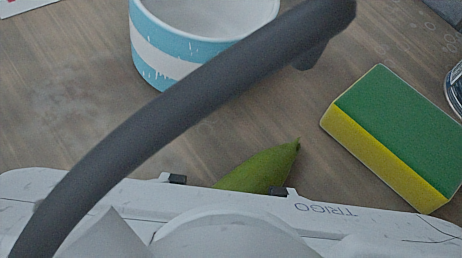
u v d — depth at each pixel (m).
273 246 0.092
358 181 0.295
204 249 0.088
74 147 0.268
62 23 0.322
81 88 0.293
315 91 0.334
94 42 0.318
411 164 0.274
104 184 0.064
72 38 0.316
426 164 0.276
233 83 0.060
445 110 0.351
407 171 0.275
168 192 0.176
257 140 0.298
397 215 0.185
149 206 0.159
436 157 0.281
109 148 0.062
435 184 0.269
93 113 0.284
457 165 0.281
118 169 0.063
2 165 0.253
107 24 0.331
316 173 0.292
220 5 0.338
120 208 0.155
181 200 0.169
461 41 0.406
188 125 0.062
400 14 0.411
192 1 0.339
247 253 0.086
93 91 0.294
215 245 0.090
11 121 0.269
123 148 0.062
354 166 0.302
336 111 0.292
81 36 0.319
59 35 0.315
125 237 0.084
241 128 0.301
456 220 0.293
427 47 0.391
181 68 0.270
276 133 0.304
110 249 0.080
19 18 0.317
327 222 0.166
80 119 0.280
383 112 0.294
